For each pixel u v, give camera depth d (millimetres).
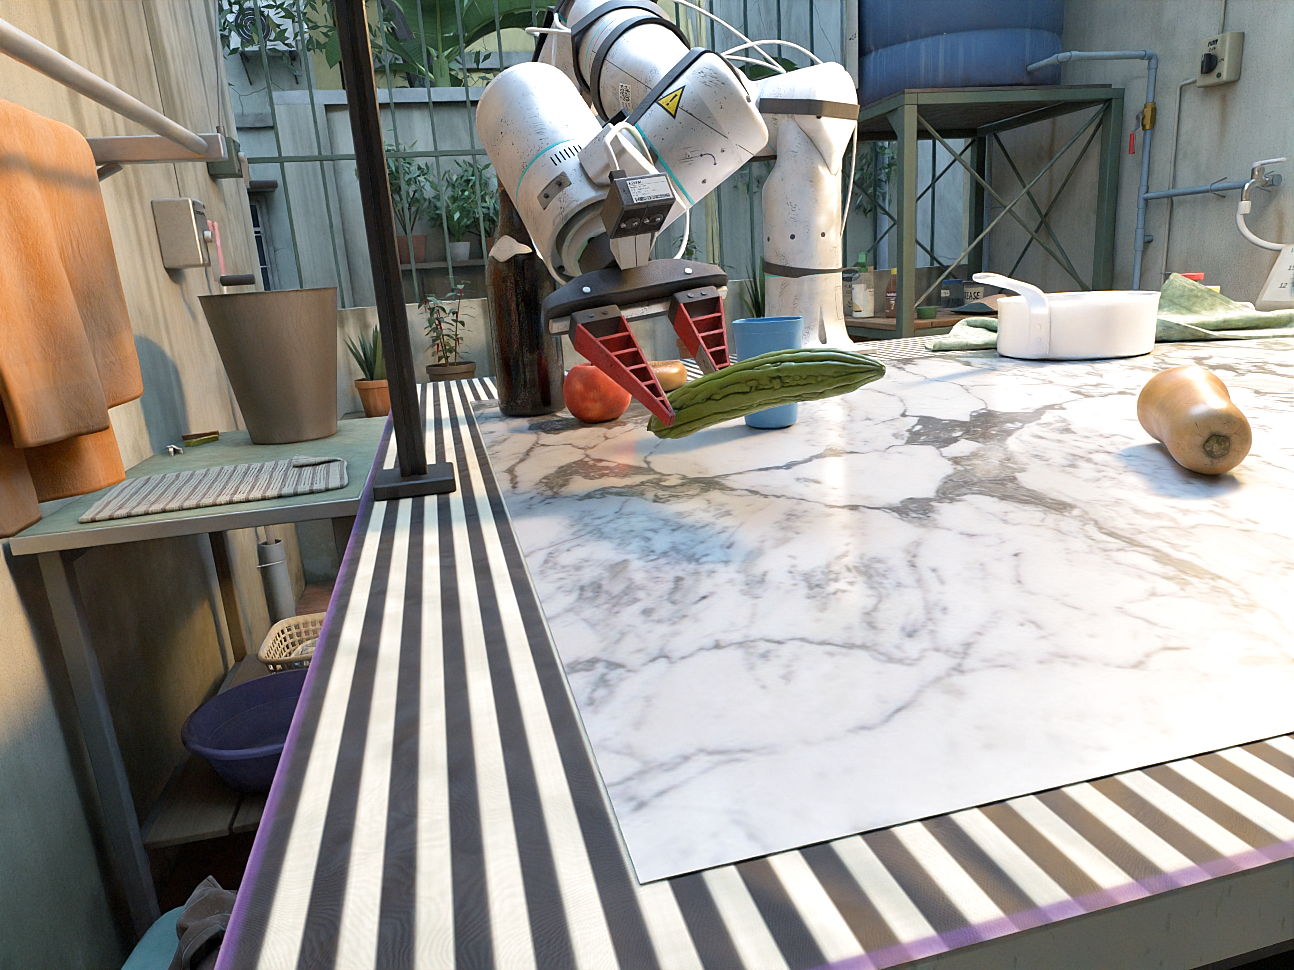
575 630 372
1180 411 541
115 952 1303
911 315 2523
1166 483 532
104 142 955
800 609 378
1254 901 211
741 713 294
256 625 2317
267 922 212
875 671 317
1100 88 2492
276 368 1642
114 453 967
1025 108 2772
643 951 195
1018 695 293
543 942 199
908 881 211
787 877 215
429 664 350
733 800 246
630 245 627
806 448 701
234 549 2197
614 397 876
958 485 559
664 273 647
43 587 1222
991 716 281
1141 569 397
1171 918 205
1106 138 2550
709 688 313
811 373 514
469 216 4333
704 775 259
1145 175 2458
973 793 242
